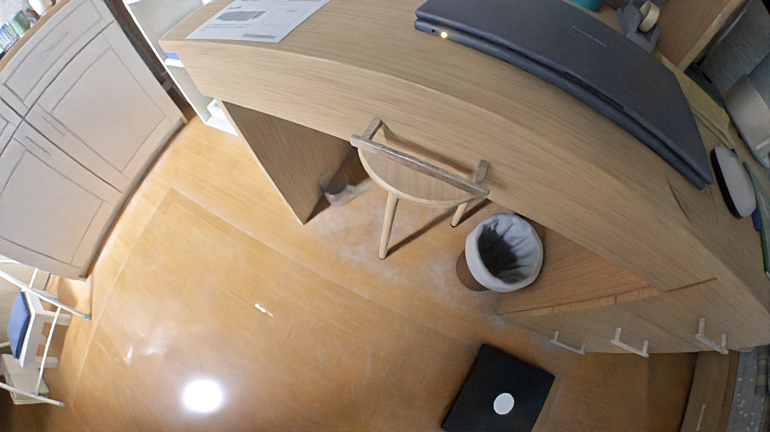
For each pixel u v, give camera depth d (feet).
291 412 2.218
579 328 1.612
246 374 2.341
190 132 3.529
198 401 2.181
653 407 1.992
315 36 0.639
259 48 0.632
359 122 0.828
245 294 2.655
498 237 2.406
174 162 3.319
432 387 2.336
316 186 2.840
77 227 2.261
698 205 0.460
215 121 3.523
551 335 2.159
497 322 2.566
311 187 2.734
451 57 0.602
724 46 0.609
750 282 0.358
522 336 2.503
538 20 0.605
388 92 0.613
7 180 1.114
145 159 3.085
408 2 0.733
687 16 0.563
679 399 1.948
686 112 0.515
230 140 3.432
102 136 2.251
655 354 2.277
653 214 0.472
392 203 1.700
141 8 1.662
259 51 0.640
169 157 3.357
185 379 2.261
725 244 0.413
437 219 2.992
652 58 0.636
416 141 0.790
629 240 0.642
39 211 1.633
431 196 1.479
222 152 3.354
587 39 0.595
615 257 0.751
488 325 2.558
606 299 1.108
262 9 0.734
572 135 0.515
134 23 2.176
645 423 1.923
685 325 0.797
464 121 0.587
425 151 0.813
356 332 2.541
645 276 0.726
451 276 2.755
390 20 0.674
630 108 0.474
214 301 2.612
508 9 0.616
